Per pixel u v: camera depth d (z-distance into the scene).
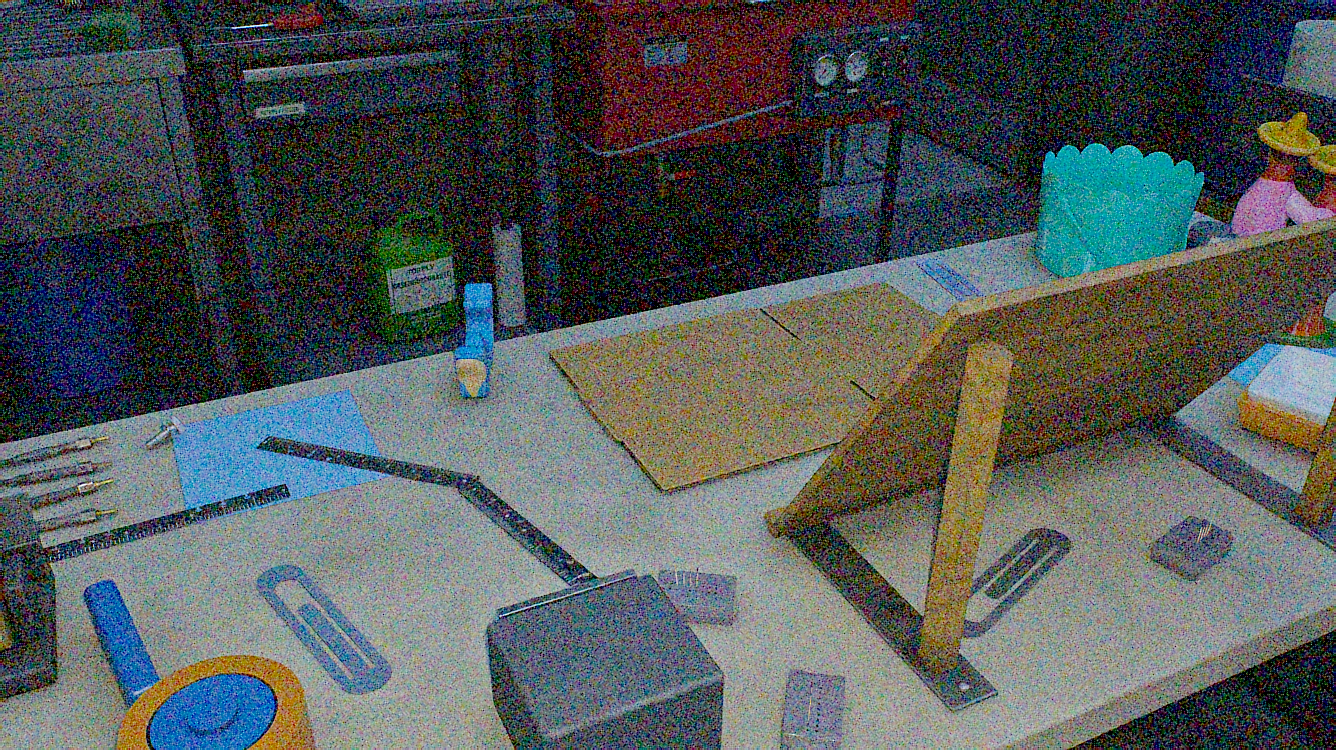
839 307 1.296
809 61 2.426
